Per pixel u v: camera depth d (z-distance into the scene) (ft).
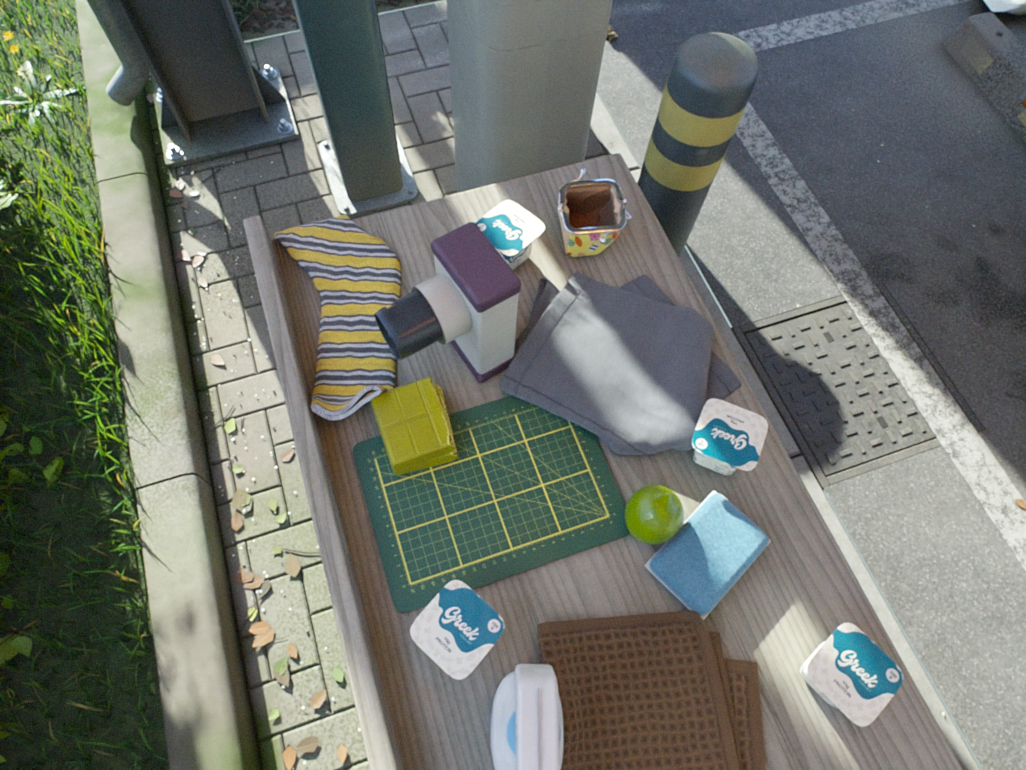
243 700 4.403
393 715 1.943
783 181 6.477
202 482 4.918
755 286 5.958
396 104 6.832
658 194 3.516
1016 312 5.889
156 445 4.883
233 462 5.184
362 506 2.203
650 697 1.938
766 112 6.870
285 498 5.083
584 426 2.266
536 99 3.571
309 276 2.583
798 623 2.070
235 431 5.293
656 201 3.561
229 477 5.132
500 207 2.532
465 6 3.308
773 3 7.598
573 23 3.236
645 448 2.245
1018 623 4.774
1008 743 4.447
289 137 6.553
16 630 4.261
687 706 1.929
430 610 1.903
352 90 5.207
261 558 4.878
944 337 5.768
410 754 1.901
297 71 7.010
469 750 1.908
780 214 6.309
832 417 5.445
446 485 2.226
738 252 6.113
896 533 5.034
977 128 6.825
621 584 2.111
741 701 1.957
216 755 4.057
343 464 2.263
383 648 2.019
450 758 1.899
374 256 2.594
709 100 2.941
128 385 5.084
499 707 1.590
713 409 2.191
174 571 4.511
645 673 1.965
